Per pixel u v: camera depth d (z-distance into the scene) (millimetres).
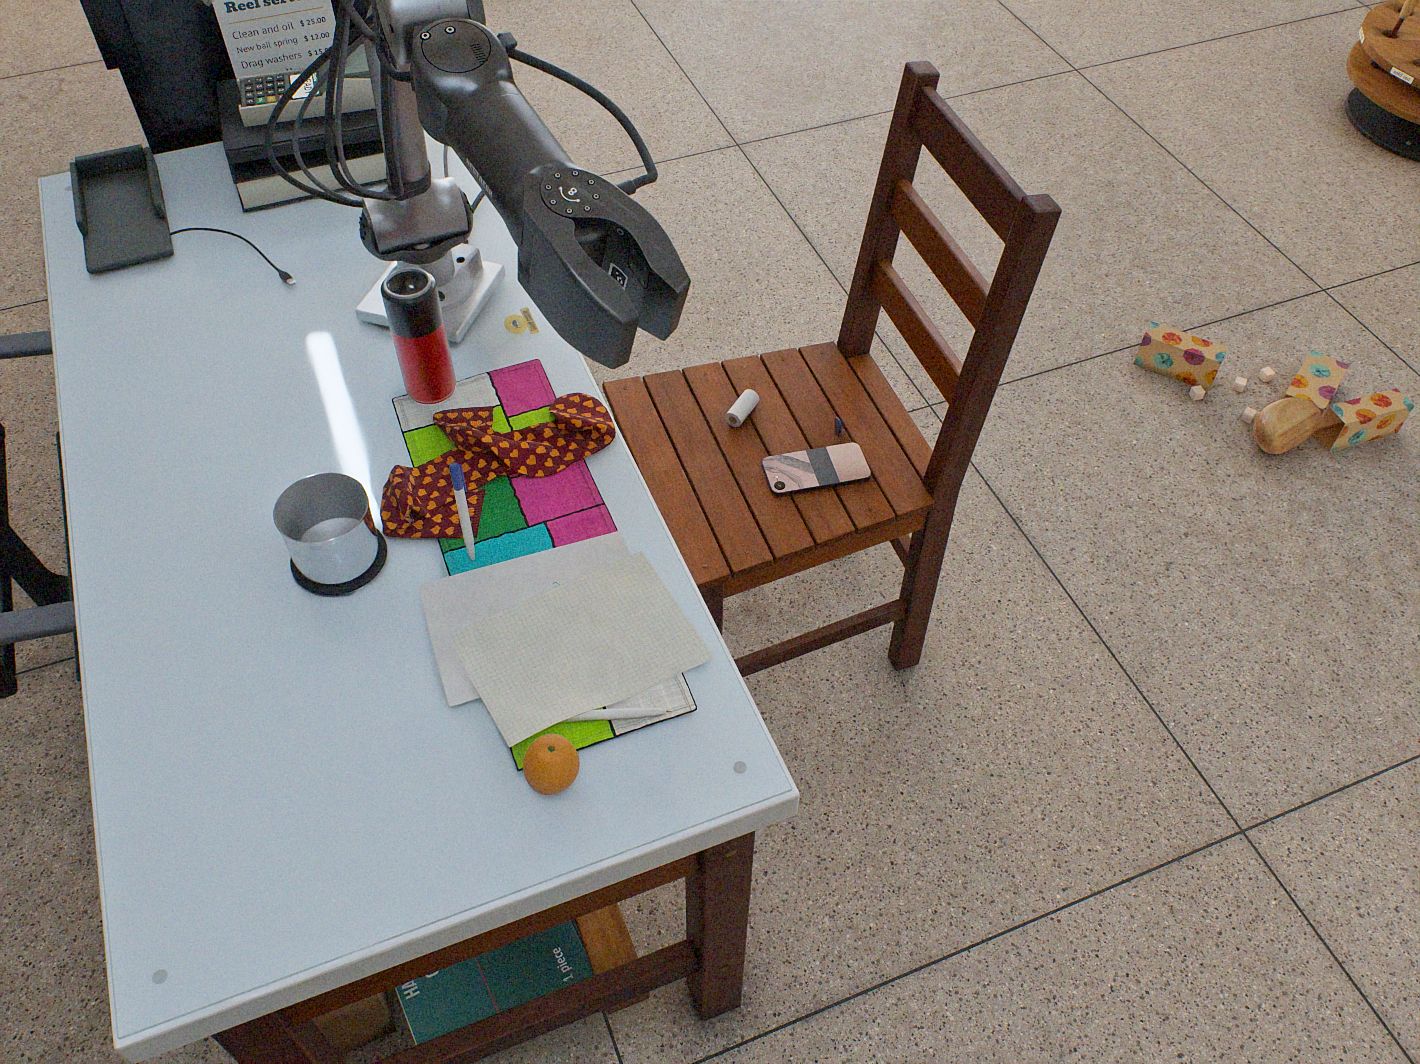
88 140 3026
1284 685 2033
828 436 1769
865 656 2062
